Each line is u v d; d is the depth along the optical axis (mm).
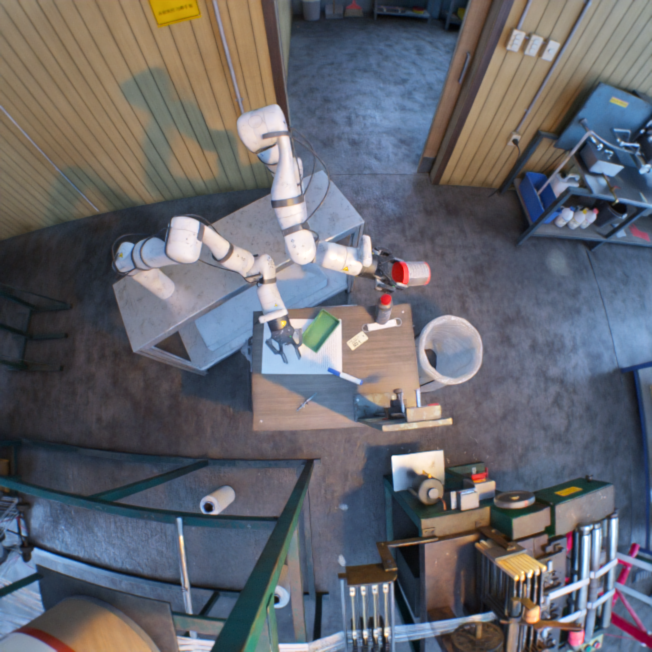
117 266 873
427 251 2170
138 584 1461
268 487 1708
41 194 1871
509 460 1743
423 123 2601
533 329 2003
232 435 1797
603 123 1331
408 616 1106
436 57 3053
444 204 2301
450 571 838
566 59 1142
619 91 1082
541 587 555
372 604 1479
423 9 3237
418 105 2692
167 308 1180
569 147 1589
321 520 1652
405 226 2231
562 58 1143
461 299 2064
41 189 1820
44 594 299
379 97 2717
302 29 3259
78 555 1482
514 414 1831
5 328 1641
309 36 3178
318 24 3315
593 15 843
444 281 2102
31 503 1564
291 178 668
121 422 1796
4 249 2232
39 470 1650
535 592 549
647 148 1282
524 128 1710
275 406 1084
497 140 1852
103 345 1951
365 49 3059
